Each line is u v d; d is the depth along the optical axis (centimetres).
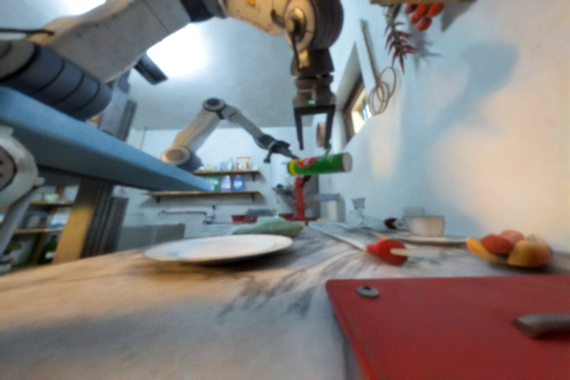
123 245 159.5
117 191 220.9
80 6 104.4
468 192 33.1
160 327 8.4
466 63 32.5
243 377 5.7
